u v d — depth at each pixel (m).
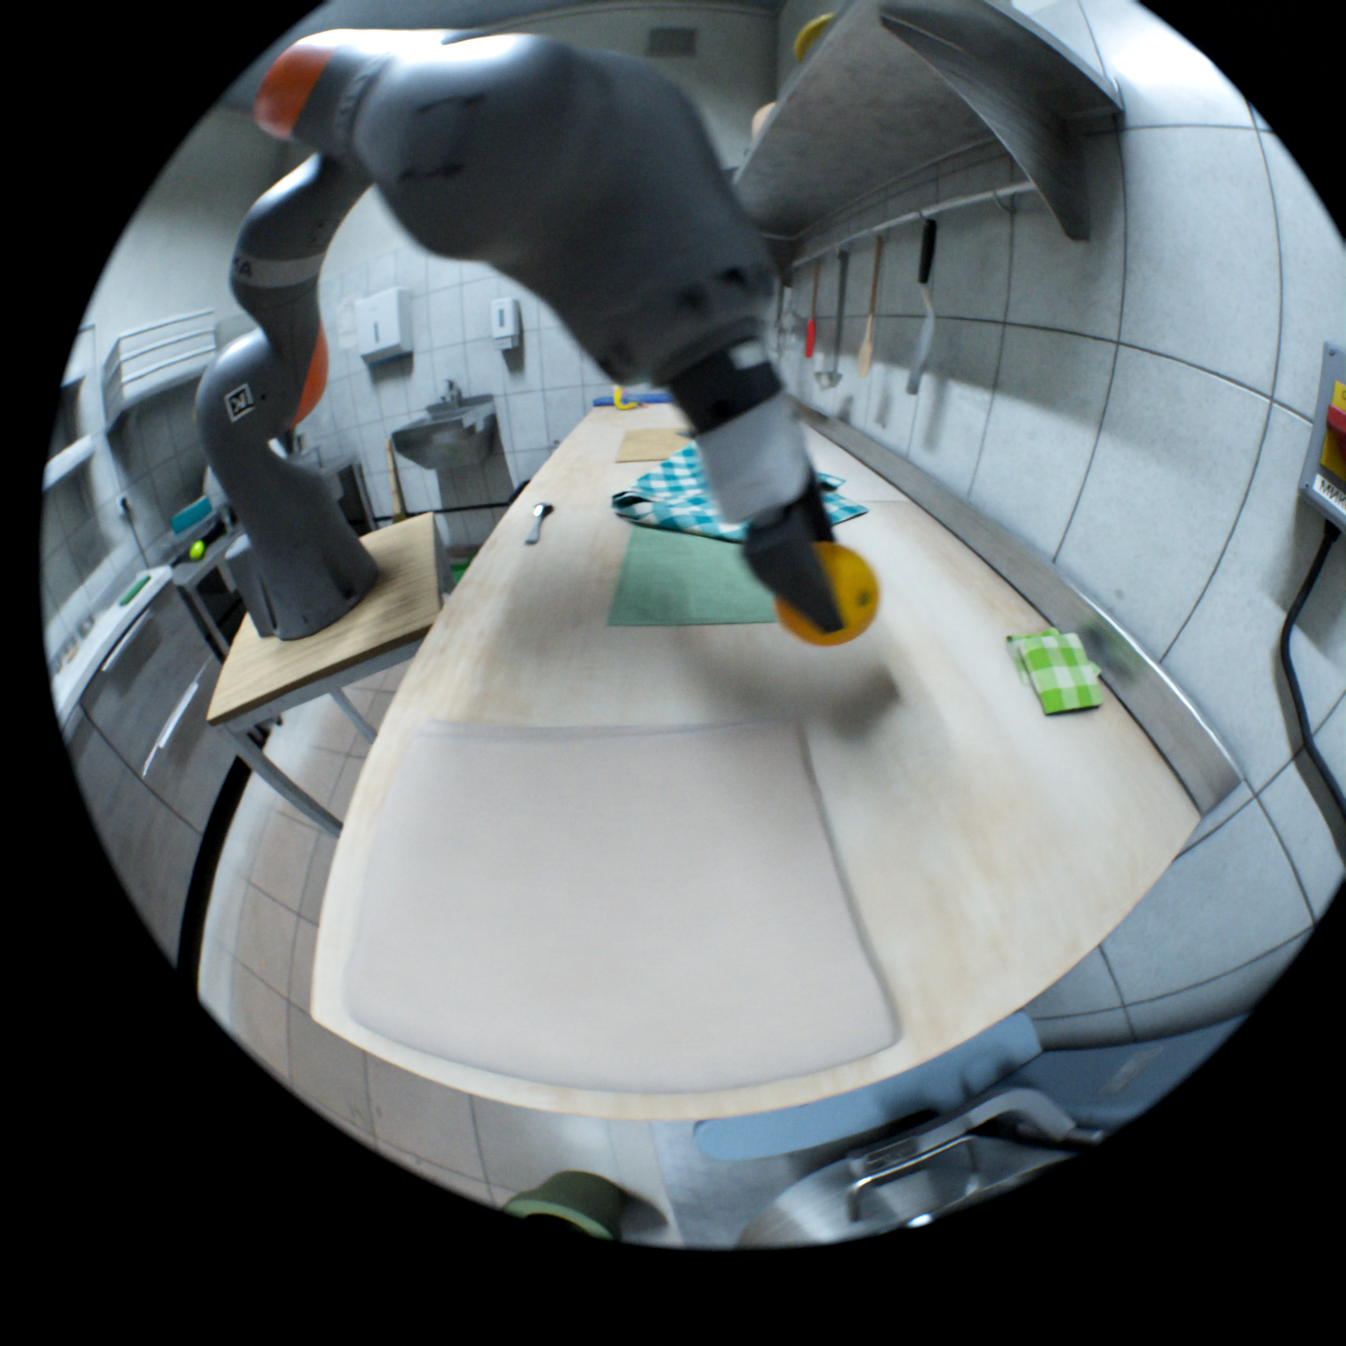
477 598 0.393
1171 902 0.112
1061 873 0.148
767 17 0.594
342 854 0.128
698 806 0.215
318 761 0.772
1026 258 0.331
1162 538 0.239
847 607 0.202
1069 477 0.364
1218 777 0.121
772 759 0.245
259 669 0.264
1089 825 0.171
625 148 0.082
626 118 0.073
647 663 0.334
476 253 0.092
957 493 0.575
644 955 0.132
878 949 0.137
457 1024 0.062
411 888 0.126
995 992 0.093
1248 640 0.128
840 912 0.156
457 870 0.150
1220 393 0.138
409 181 0.060
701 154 0.100
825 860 0.186
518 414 1.664
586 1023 0.088
